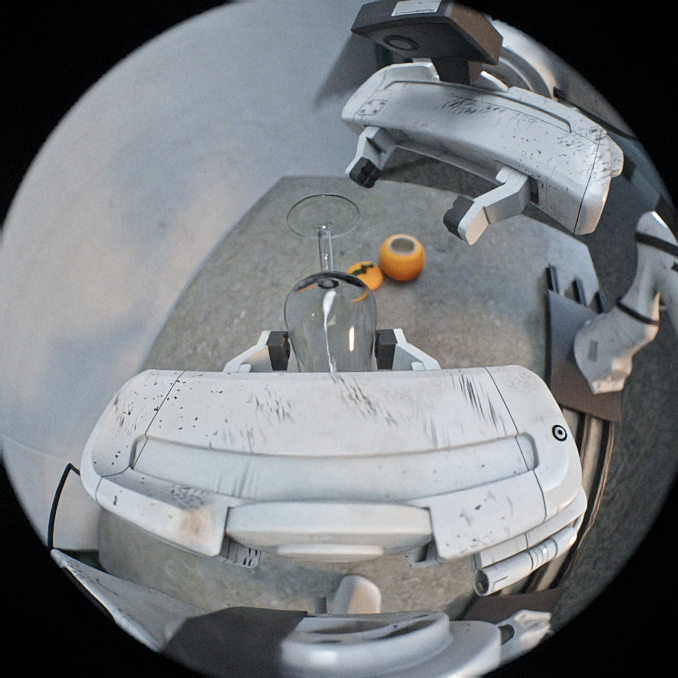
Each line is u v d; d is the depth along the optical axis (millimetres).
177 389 87
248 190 884
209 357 572
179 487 54
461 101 82
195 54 252
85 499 381
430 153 128
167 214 589
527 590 202
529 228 620
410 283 578
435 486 61
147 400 81
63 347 357
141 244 543
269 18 280
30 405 228
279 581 330
